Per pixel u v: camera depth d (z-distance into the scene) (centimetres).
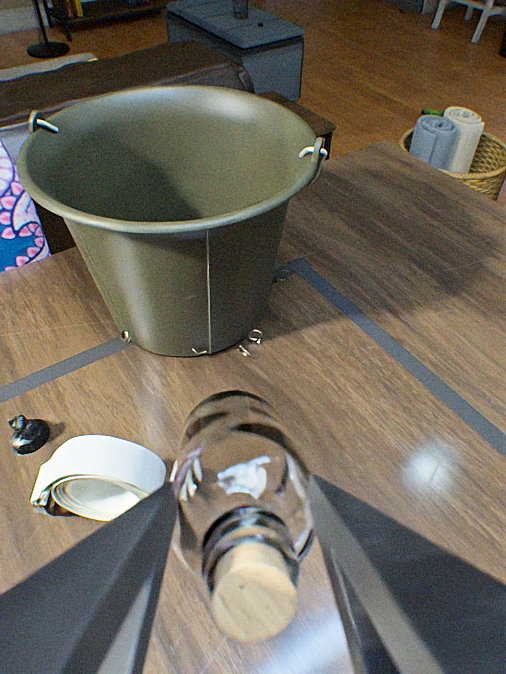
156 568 10.1
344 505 9.9
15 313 70.4
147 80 91.4
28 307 71.2
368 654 8.6
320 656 43.1
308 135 56.7
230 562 9.5
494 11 367.5
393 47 366.8
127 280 54.2
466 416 59.9
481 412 60.4
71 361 64.6
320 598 46.2
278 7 429.2
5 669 5.8
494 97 309.4
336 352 66.5
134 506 10.2
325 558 10.8
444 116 189.3
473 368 65.0
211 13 273.1
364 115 289.2
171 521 11.4
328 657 43.1
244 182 69.5
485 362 65.7
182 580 47.1
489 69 340.7
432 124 182.8
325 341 67.7
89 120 61.8
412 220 87.2
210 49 102.0
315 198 91.4
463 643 6.0
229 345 66.0
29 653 6.1
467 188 94.6
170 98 65.5
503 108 298.7
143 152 68.0
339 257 80.0
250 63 256.9
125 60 98.4
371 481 54.1
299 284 75.5
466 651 5.9
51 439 56.9
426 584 7.2
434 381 63.4
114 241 49.5
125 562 8.1
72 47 355.9
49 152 56.5
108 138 64.3
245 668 42.4
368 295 74.1
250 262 55.6
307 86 316.1
